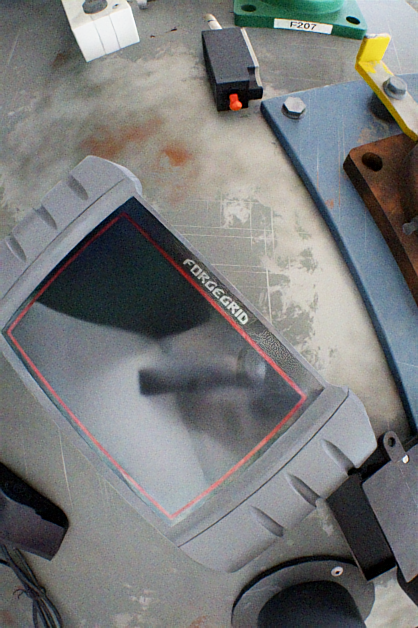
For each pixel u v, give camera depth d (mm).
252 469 165
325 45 236
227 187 222
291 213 218
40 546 185
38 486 203
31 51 251
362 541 178
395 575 184
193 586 191
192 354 174
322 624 134
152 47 242
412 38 237
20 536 179
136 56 241
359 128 211
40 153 233
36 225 184
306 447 164
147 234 182
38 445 207
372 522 180
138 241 182
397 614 177
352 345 206
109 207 185
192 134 228
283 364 171
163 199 222
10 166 233
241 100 219
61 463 205
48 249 182
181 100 232
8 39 258
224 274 215
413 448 170
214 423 169
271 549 193
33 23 259
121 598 191
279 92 230
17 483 195
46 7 262
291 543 192
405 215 186
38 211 191
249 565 192
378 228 202
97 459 169
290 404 169
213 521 161
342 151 209
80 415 172
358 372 204
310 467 162
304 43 237
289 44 237
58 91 240
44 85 242
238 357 173
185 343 174
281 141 220
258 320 174
